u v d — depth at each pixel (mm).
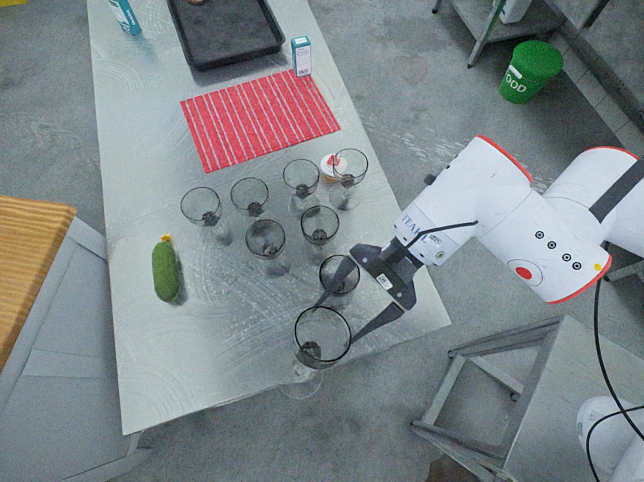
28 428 723
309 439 1365
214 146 923
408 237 400
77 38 2186
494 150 359
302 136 946
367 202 877
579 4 1464
